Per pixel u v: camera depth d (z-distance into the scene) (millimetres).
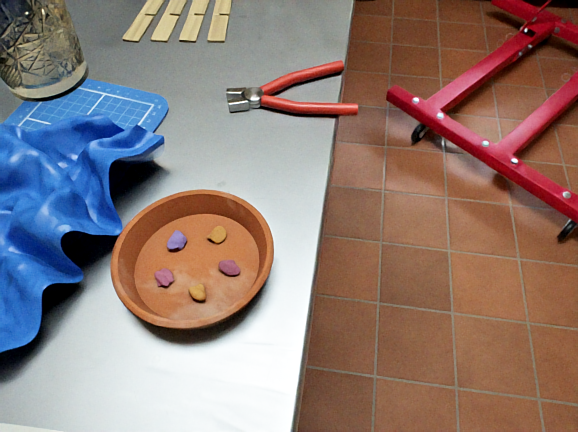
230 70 472
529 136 1498
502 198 1517
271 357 302
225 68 474
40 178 347
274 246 351
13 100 444
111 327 314
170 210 353
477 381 1178
